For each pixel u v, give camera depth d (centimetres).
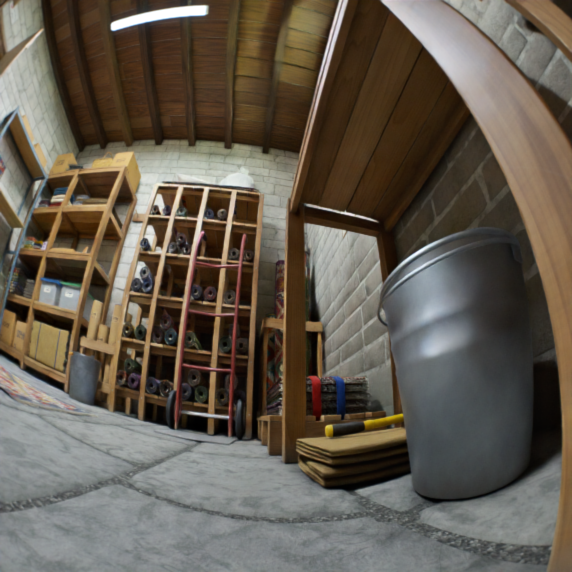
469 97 10.6
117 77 189.0
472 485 19.7
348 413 97.4
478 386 22.2
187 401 142.7
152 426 117.9
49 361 125.8
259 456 76.5
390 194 90.6
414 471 28.9
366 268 128.8
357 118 65.7
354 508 27.8
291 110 273.9
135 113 243.2
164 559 11.8
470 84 10.2
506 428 19.3
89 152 252.7
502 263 23.9
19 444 12.7
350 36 45.8
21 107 93.2
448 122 60.6
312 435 84.1
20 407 26.0
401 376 33.7
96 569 6.4
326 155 77.7
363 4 38.6
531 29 21.9
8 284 110.9
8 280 111.4
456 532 14.6
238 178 233.4
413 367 30.3
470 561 9.3
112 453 37.0
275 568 14.3
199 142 297.5
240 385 212.1
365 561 14.4
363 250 133.7
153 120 249.5
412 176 82.1
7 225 117.1
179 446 72.0
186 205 217.3
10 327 113.8
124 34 153.6
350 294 148.1
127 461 36.6
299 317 80.7
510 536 9.0
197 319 193.4
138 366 147.1
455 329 25.4
